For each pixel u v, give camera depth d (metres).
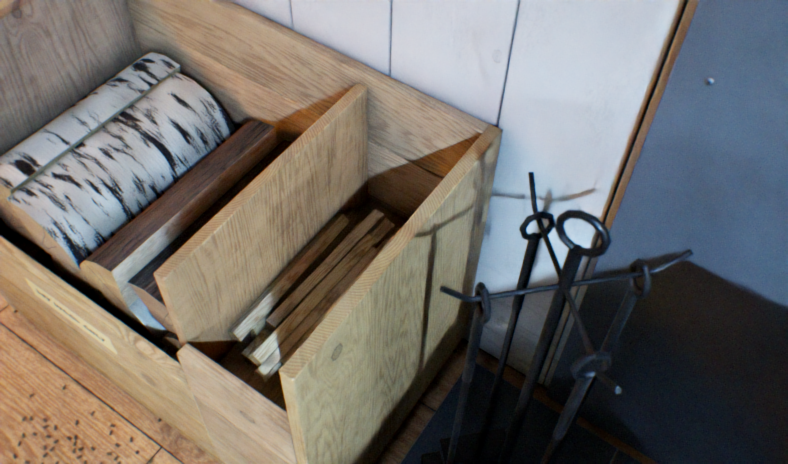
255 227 0.988
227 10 1.153
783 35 0.681
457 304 1.244
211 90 1.334
